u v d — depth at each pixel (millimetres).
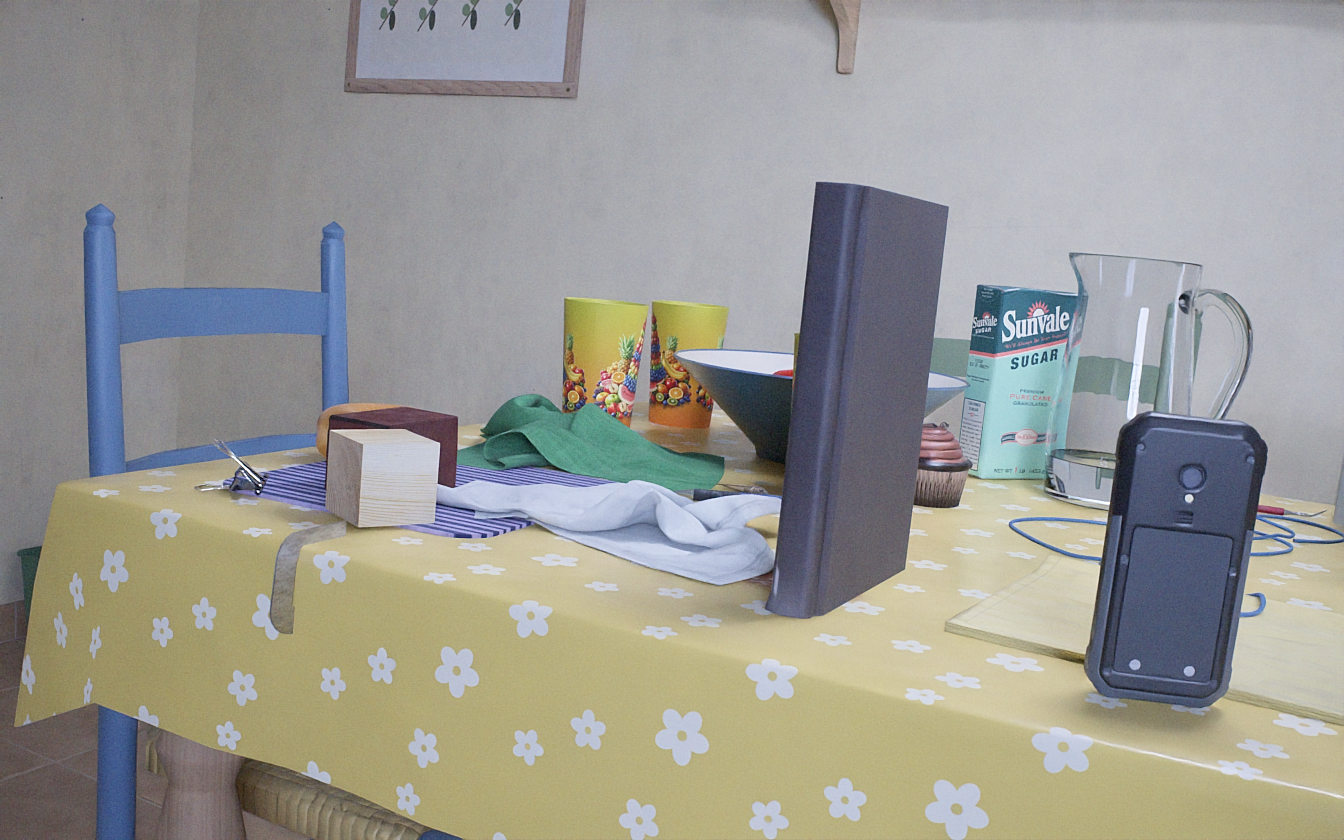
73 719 2258
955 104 2067
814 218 641
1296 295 1853
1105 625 567
